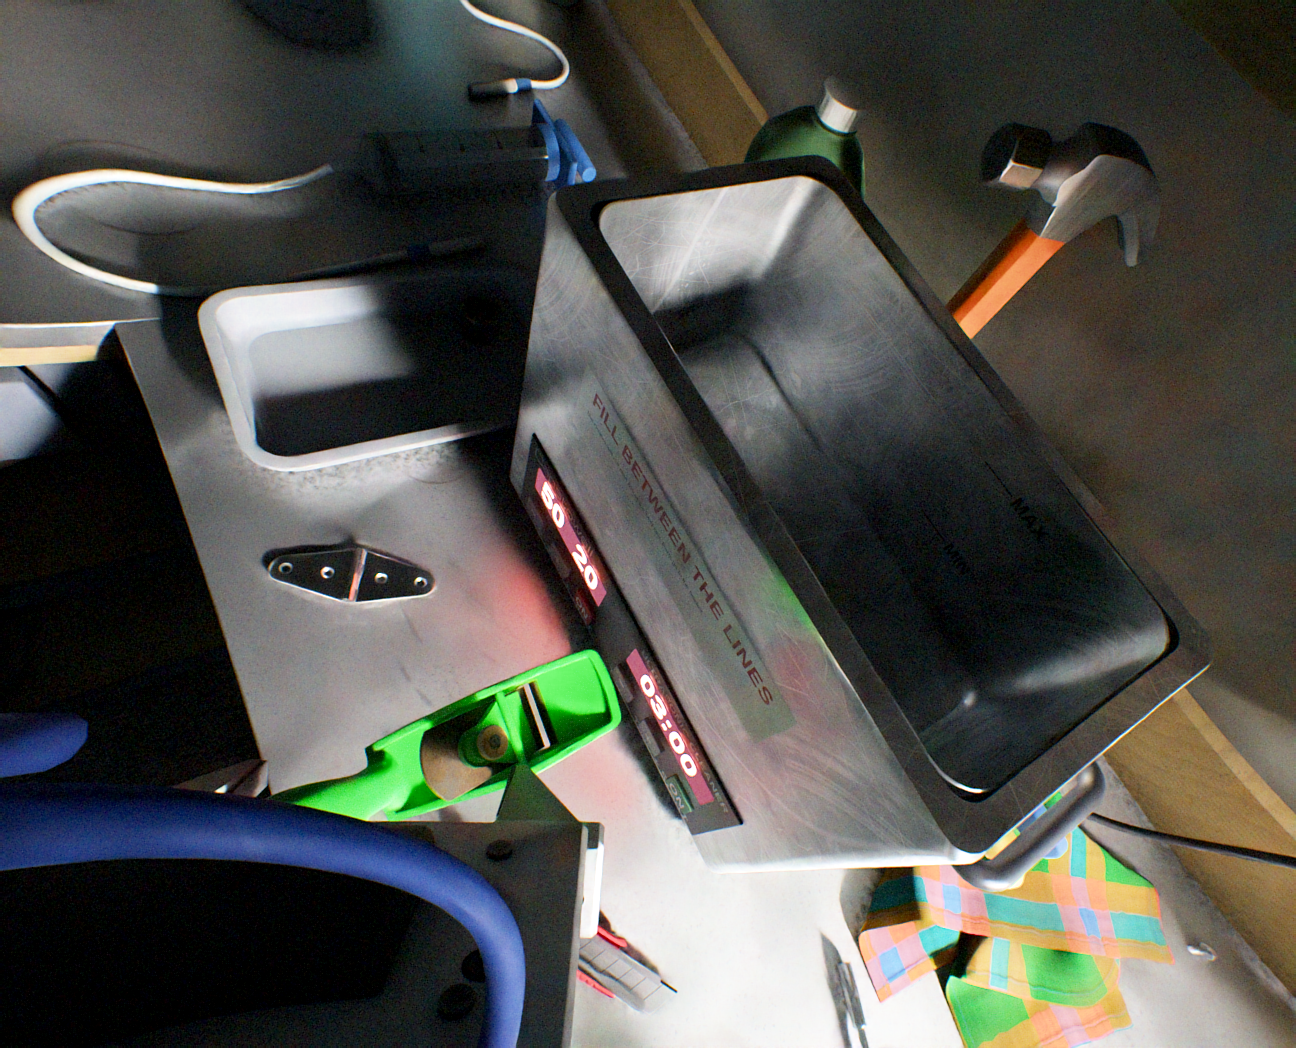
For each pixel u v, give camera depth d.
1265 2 0.251
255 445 0.478
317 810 0.079
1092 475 0.571
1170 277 0.486
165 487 0.722
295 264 0.586
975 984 0.479
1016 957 0.499
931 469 0.401
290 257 0.588
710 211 0.375
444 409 0.562
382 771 0.251
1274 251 0.444
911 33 0.590
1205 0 0.260
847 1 0.633
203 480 0.487
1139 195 0.397
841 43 0.650
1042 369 0.579
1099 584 0.340
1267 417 0.467
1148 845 0.582
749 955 0.456
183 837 0.068
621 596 0.418
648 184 0.346
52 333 0.513
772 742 0.319
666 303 0.428
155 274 0.546
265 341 0.543
